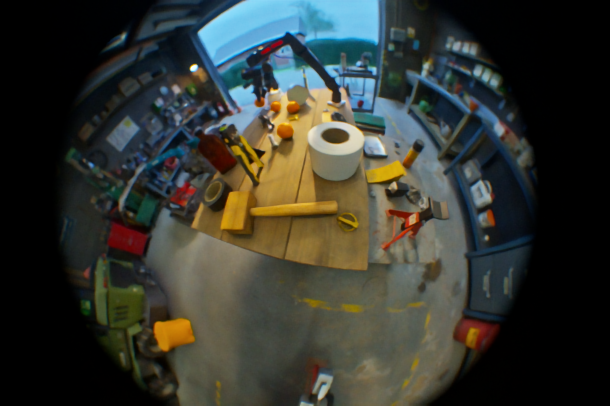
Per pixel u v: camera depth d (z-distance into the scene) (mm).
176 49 1029
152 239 1582
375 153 699
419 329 416
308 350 592
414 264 718
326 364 486
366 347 501
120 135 895
